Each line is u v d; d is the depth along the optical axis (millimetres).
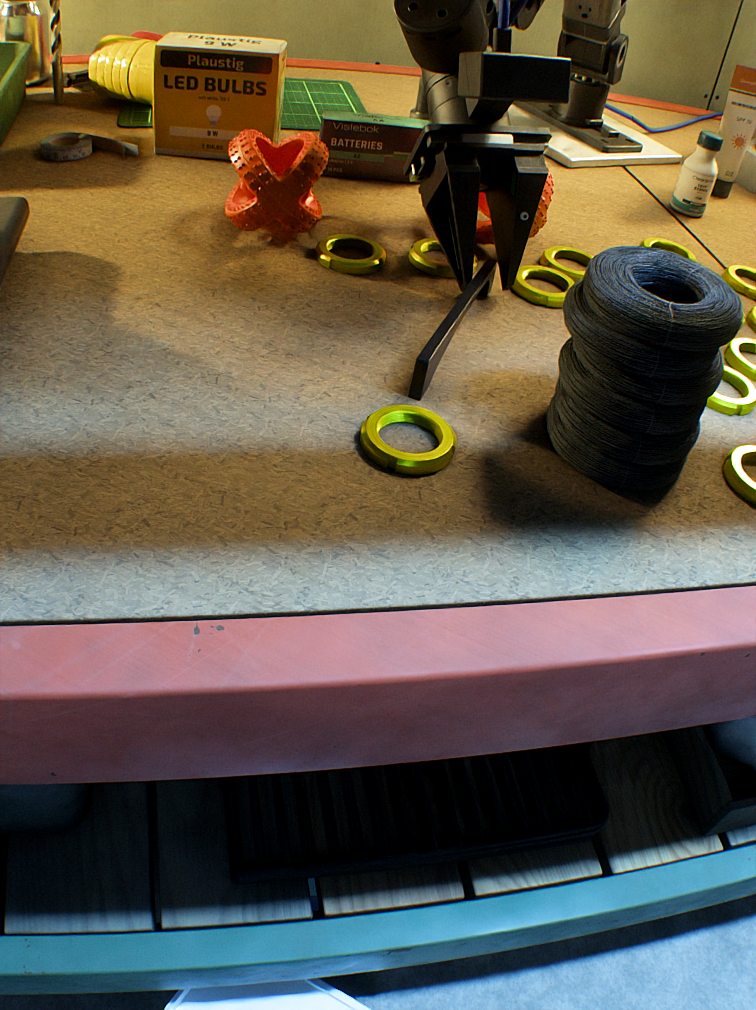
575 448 491
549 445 515
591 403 467
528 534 454
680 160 996
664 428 460
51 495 429
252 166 619
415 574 422
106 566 399
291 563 417
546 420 534
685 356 429
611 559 448
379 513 451
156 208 696
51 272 598
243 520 434
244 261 640
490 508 465
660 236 798
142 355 531
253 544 423
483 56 489
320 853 807
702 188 830
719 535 474
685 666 414
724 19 1196
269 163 694
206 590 397
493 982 1125
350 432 499
